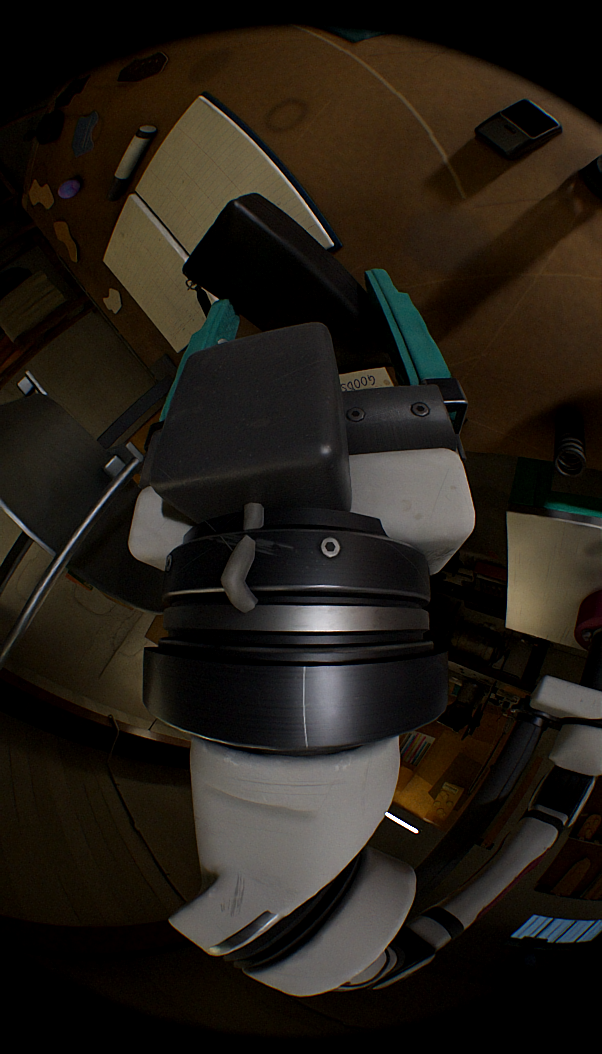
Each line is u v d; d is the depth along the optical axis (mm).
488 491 1329
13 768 906
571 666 1760
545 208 59
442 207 105
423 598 55
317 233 167
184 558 52
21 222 791
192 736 53
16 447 121
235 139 91
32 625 2031
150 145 95
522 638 1498
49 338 1537
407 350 84
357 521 53
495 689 1382
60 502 137
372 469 59
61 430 147
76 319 1636
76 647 2372
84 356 1929
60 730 1654
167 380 503
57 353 1745
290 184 131
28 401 146
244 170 124
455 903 96
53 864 484
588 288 85
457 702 1400
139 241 228
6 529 1781
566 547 291
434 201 104
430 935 67
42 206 170
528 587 405
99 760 1714
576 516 259
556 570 332
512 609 485
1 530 1747
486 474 1258
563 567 318
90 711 1906
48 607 2142
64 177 117
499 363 188
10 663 1795
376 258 172
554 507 288
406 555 52
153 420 2476
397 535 55
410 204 115
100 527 159
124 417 467
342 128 70
